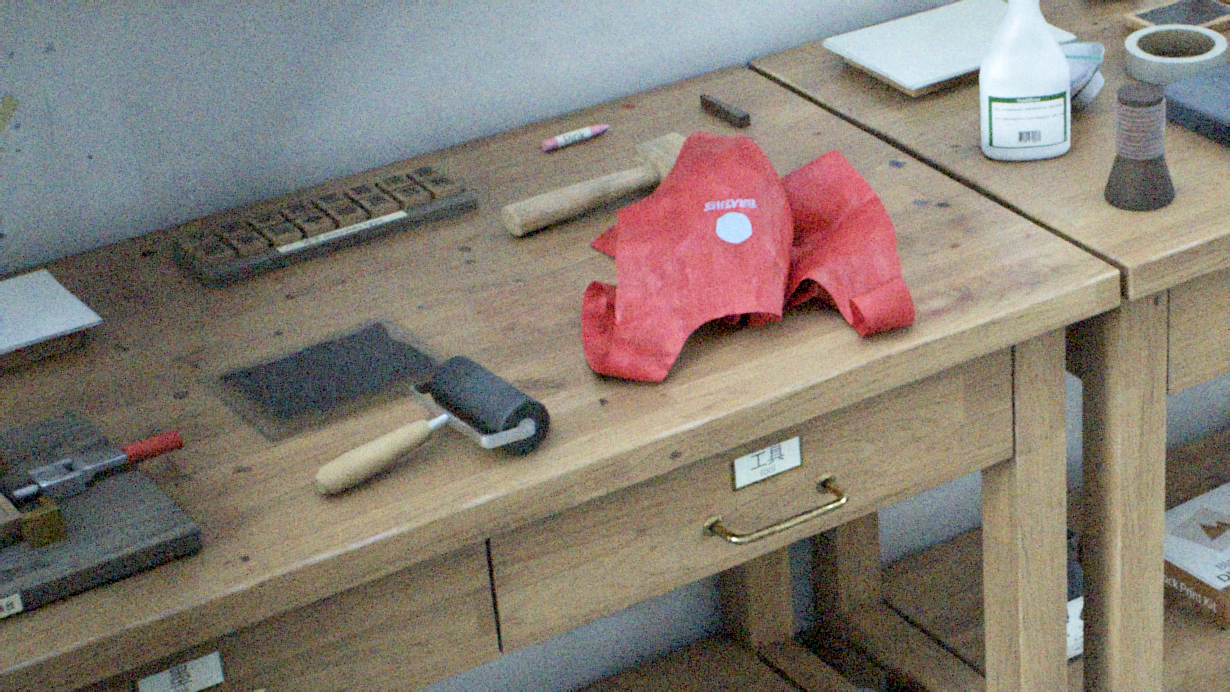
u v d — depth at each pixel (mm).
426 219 2556
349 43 2603
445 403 2232
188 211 2574
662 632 3123
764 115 2755
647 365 2289
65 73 2451
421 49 2651
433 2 2638
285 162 2613
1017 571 2607
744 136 2452
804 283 2417
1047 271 2461
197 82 2528
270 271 2481
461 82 2691
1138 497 2662
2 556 2047
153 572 2066
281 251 2486
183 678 2106
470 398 2206
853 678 3218
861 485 2444
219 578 2058
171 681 2101
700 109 2770
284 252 2485
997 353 2478
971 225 2541
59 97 2456
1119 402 2596
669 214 2377
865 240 2415
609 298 2409
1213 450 3465
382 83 2640
